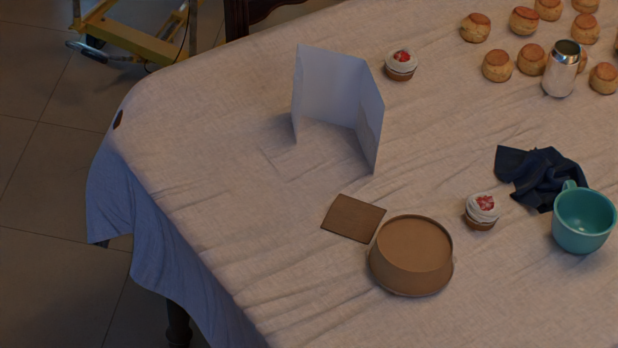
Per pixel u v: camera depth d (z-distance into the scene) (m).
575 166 2.303
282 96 2.431
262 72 2.464
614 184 2.337
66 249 3.103
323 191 2.262
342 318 2.059
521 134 2.414
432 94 2.474
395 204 2.255
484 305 2.105
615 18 2.709
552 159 2.336
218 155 2.305
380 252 2.085
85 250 3.106
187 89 2.404
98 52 3.357
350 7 2.611
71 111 3.455
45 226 3.150
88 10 3.776
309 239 2.178
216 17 3.797
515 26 2.610
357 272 2.134
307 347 1.995
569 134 2.426
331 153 2.333
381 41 2.570
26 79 3.534
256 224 2.189
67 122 3.423
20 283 3.014
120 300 3.005
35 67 3.574
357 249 2.171
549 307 2.108
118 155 2.270
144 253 2.340
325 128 2.379
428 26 2.620
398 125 2.402
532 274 2.162
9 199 3.205
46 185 3.251
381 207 2.246
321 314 2.058
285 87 2.448
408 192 2.278
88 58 3.619
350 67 2.279
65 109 3.459
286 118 2.390
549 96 2.501
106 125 3.427
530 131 2.422
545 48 2.609
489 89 2.500
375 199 2.259
